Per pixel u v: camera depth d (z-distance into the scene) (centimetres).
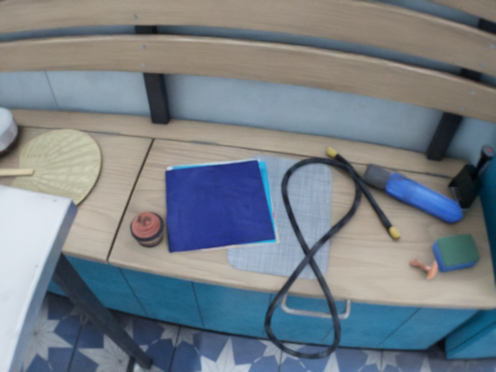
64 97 95.9
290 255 72.9
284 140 91.1
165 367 101.0
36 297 38.0
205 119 95.5
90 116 96.8
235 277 70.4
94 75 88.7
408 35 62.0
